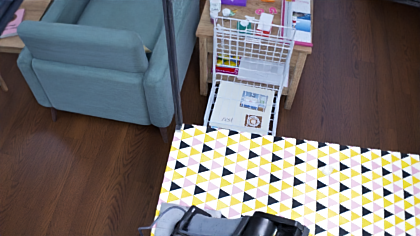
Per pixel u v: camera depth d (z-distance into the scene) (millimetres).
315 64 2646
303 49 1965
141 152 2269
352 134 2338
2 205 2066
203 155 1325
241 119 2081
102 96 1979
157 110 1988
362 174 1282
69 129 2353
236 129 1972
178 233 1035
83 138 2319
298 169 1295
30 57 1899
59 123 2377
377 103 2468
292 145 1346
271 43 1985
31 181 2155
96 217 2047
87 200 2100
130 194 2124
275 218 839
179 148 1339
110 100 1995
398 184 1258
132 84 1838
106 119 2394
